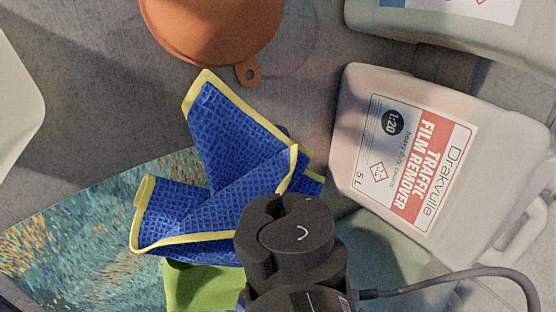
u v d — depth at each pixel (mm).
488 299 434
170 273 245
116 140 150
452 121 193
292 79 220
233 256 293
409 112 220
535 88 216
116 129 145
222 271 322
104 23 93
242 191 243
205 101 172
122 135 151
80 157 136
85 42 93
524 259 343
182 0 98
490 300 431
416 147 234
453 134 198
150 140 170
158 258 244
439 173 229
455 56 257
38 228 135
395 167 266
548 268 313
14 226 119
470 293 464
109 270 206
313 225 154
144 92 142
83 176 146
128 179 174
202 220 219
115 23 97
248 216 165
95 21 89
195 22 113
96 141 139
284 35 180
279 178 256
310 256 134
